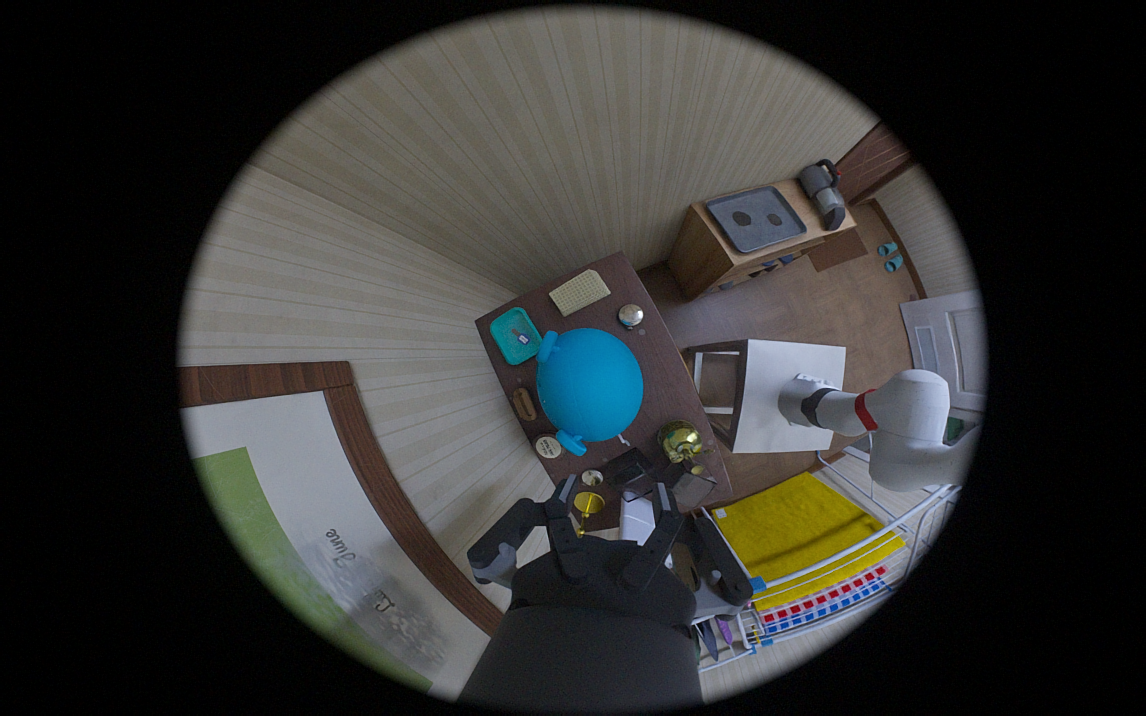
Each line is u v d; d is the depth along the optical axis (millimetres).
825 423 353
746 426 543
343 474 135
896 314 810
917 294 738
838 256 896
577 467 469
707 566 75
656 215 635
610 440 452
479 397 409
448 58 93
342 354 189
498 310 489
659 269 1161
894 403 195
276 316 123
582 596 59
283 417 106
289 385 115
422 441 249
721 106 230
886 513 440
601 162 357
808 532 421
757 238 561
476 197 347
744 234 570
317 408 138
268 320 115
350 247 227
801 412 434
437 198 306
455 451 293
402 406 245
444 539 194
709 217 593
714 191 550
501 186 344
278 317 125
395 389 246
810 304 980
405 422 239
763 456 1076
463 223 402
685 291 1104
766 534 508
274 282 123
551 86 170
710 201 565
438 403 308
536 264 719
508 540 92
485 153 256
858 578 237
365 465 154
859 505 571
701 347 934
